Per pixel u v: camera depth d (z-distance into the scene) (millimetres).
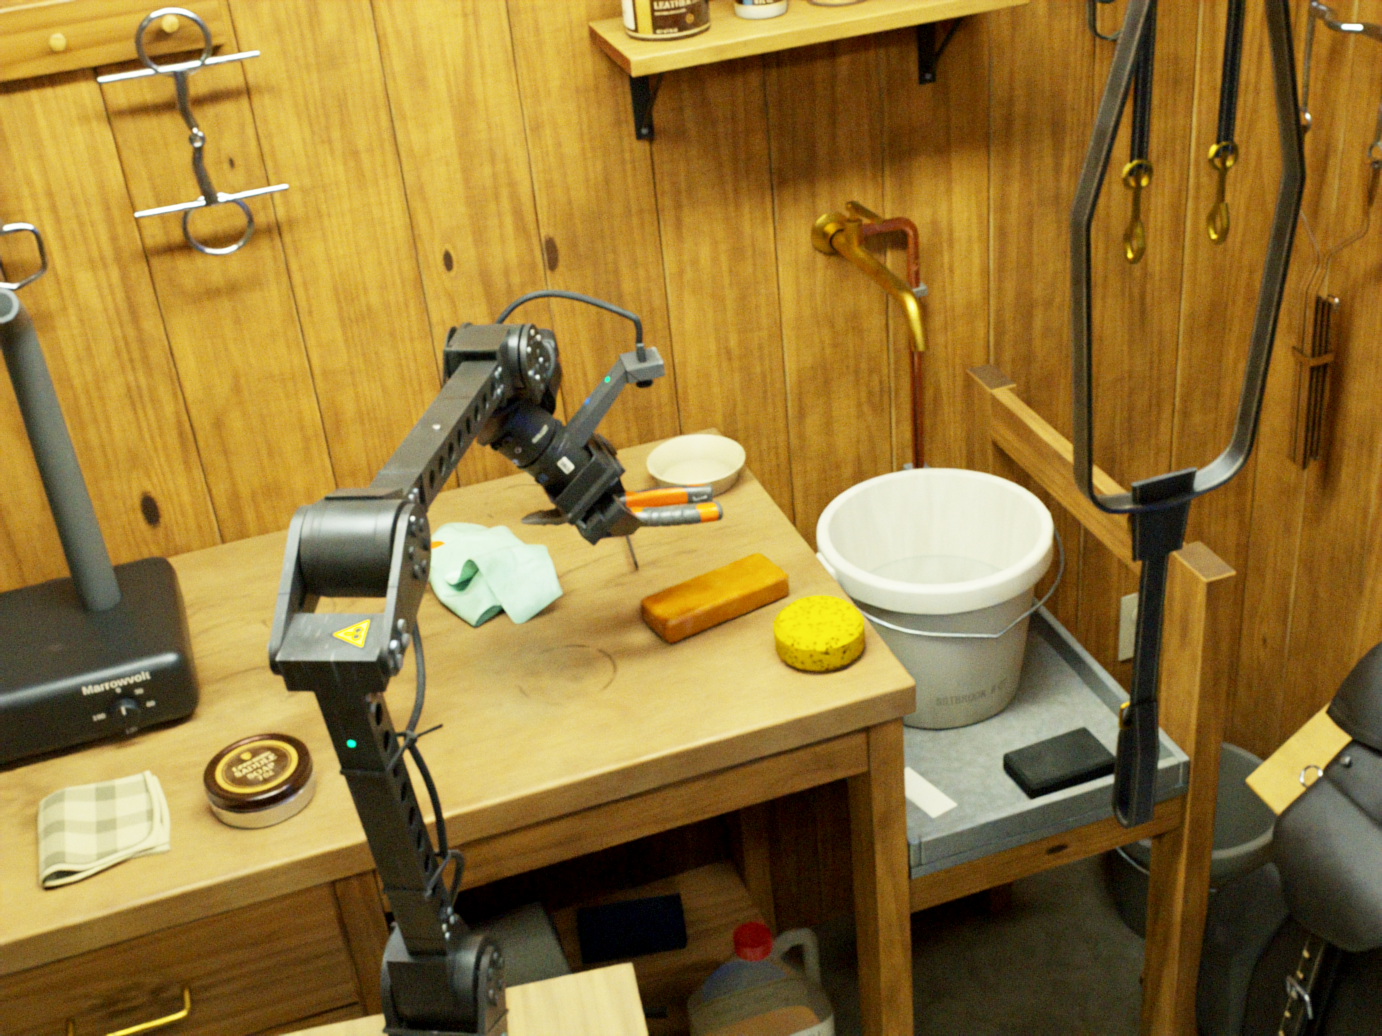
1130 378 2391
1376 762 1667
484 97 1910
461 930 1391
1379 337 2207
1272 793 1800
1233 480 2541
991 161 2160
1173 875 2054
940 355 2269
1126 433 2434
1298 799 1685
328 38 1826
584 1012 1561
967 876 1925
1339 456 2348
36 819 1640
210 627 1896
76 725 1701
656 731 1677
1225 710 2767
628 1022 1547
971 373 2261
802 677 1732
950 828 1874
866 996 2017
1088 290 1078
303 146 1871
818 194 2100
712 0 1944
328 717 1185
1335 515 2390
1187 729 1934
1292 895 1651
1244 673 2718
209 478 2014
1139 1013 2493
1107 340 2347
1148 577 1239
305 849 1573
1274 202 2330
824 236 2112
